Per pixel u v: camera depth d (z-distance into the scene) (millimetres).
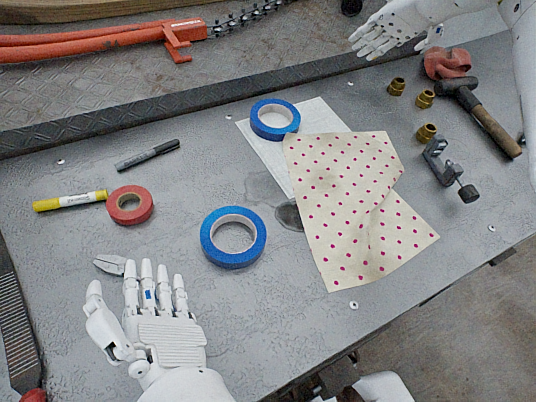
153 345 327
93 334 295
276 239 638
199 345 355
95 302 314
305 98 880
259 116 812
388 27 620
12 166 663
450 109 922
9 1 785
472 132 879
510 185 787
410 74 993
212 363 509
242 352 522
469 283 1541
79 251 583
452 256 662
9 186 638
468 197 692
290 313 564
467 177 786
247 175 717
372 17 626
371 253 640
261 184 708
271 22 952
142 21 884
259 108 800
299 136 795
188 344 348
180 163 714
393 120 869
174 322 373
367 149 797
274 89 884
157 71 778
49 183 651
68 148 703
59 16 826
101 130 731
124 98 717
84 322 520
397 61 1024
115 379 483
